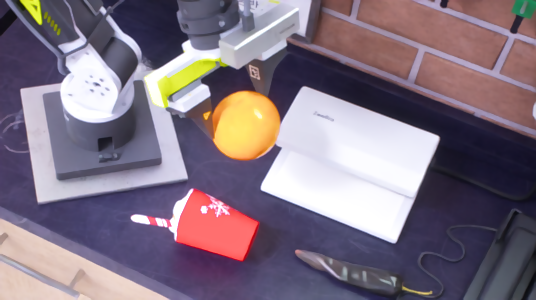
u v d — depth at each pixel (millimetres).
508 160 1183
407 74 1180
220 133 983
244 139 973
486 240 1142
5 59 1281
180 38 1309
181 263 1110
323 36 1199
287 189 1157
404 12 1104
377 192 1159
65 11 1002
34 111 1220
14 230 1234
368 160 1093
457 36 1094
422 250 1131
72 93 1103
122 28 1321
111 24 1059
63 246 1149
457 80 1147
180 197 1163
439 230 1148
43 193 1148
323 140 1105
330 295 1092
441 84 1165
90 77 1063
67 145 1172
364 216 1138
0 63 1277
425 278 1109
